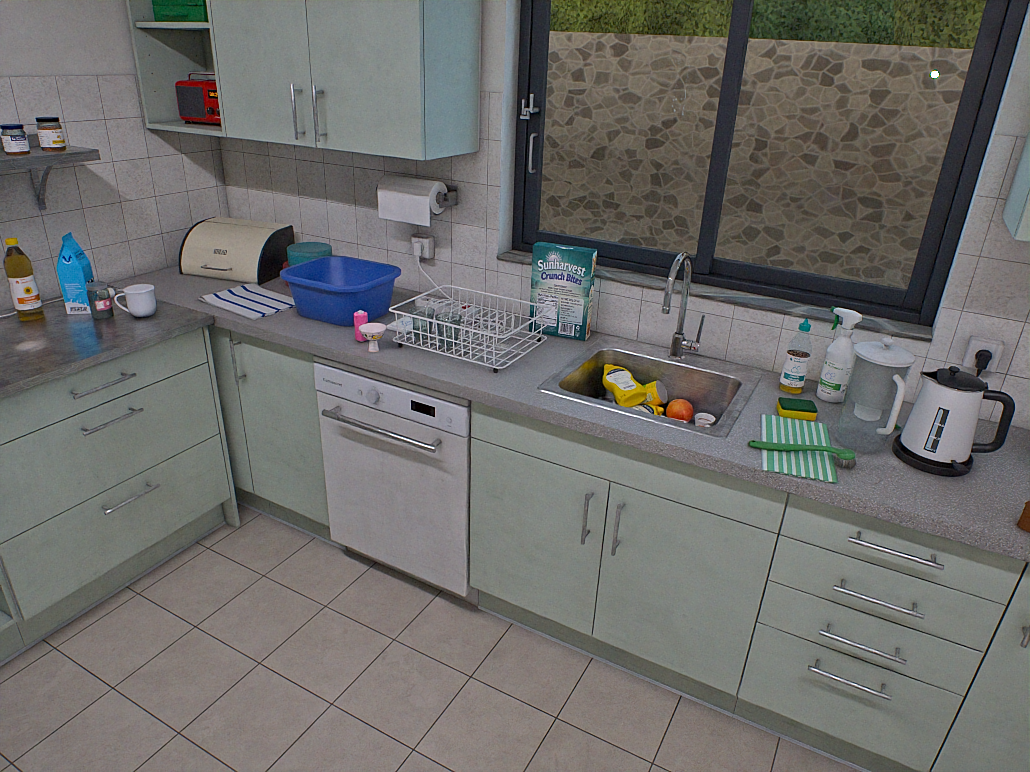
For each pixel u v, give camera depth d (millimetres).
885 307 2050
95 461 2177
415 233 2614
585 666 2237
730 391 2123
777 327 2114
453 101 2173
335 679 2145
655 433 1770
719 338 2215
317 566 2612
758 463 1658
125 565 2442
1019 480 1635
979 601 1536
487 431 2047
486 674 2191
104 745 1897
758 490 1699
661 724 2049
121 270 2708
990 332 1844
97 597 2371
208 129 2507
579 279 2240
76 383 2062
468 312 2415
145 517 2394
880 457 1708
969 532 1454
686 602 1928
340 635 2309
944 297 1877
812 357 2097
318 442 2439
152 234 2787
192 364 2416
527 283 2480
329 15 2075
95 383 2116
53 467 2060
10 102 2223
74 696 2035
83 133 2452
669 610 1967
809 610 1752
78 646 2206
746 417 1872
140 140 2645
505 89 2271
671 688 2156
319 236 2873
